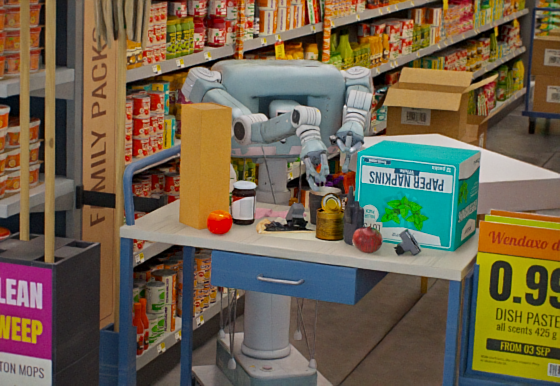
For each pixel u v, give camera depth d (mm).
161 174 5358
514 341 3773
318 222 3950
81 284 3742
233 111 4360
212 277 3934
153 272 5325
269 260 3866
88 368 3839
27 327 3657
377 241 3807
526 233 3705
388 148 4014
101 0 3945
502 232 3726
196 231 3993
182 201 4065
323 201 3937
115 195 4362
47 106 3547
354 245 3825
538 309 3734
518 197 5476
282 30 6469
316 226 3965
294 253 3841
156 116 5066
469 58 10370
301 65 4631
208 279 5649
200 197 3992
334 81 4611
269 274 3874
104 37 3985
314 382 4716
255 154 4592
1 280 3656
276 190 4715
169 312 5324
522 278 3732
